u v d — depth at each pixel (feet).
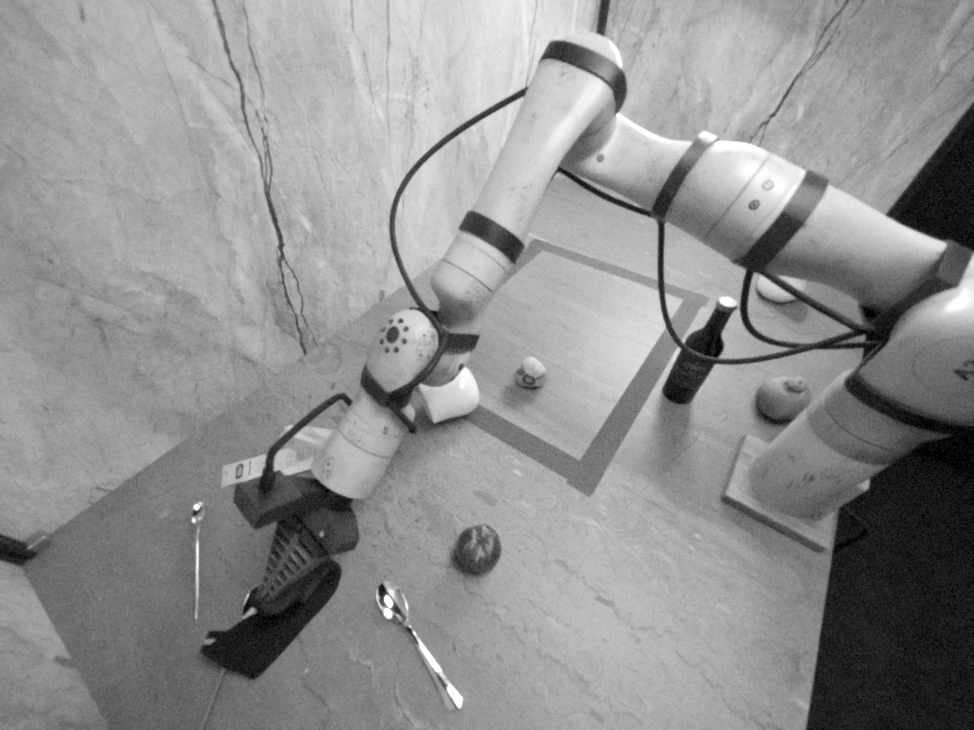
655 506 1.841
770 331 2.607
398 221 2.686
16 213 1.310
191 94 1.534
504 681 1.425
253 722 1.364
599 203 3.834
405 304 2.858
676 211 1.324
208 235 1.793
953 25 2.568
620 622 1.539
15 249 1.343
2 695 1.150
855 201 1.155
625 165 1.430
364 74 2.052
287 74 1.768
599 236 3.432
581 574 1.654
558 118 1.259
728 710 1.364
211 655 1.420
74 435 1.713
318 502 1.370
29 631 1.441
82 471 1.799
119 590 1.645
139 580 1.669
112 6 1.284
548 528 1.782
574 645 1.493
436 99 2.497
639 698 1.388
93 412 1.733
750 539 1.737
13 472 1.601
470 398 2.023
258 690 1.421
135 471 1.991
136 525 1.824
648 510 1.829
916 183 3.051
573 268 3.121
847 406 1.329
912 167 3.046
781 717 1.350
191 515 1.850
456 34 2.407
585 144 1.403
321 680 1.436
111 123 1.395
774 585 1.616
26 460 1.618
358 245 2.501
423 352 1.286
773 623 1.529
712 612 1.557
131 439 1.909
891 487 4.510
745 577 1.637
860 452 1.371
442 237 3.138
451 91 2.567
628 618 1.547
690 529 1.769
